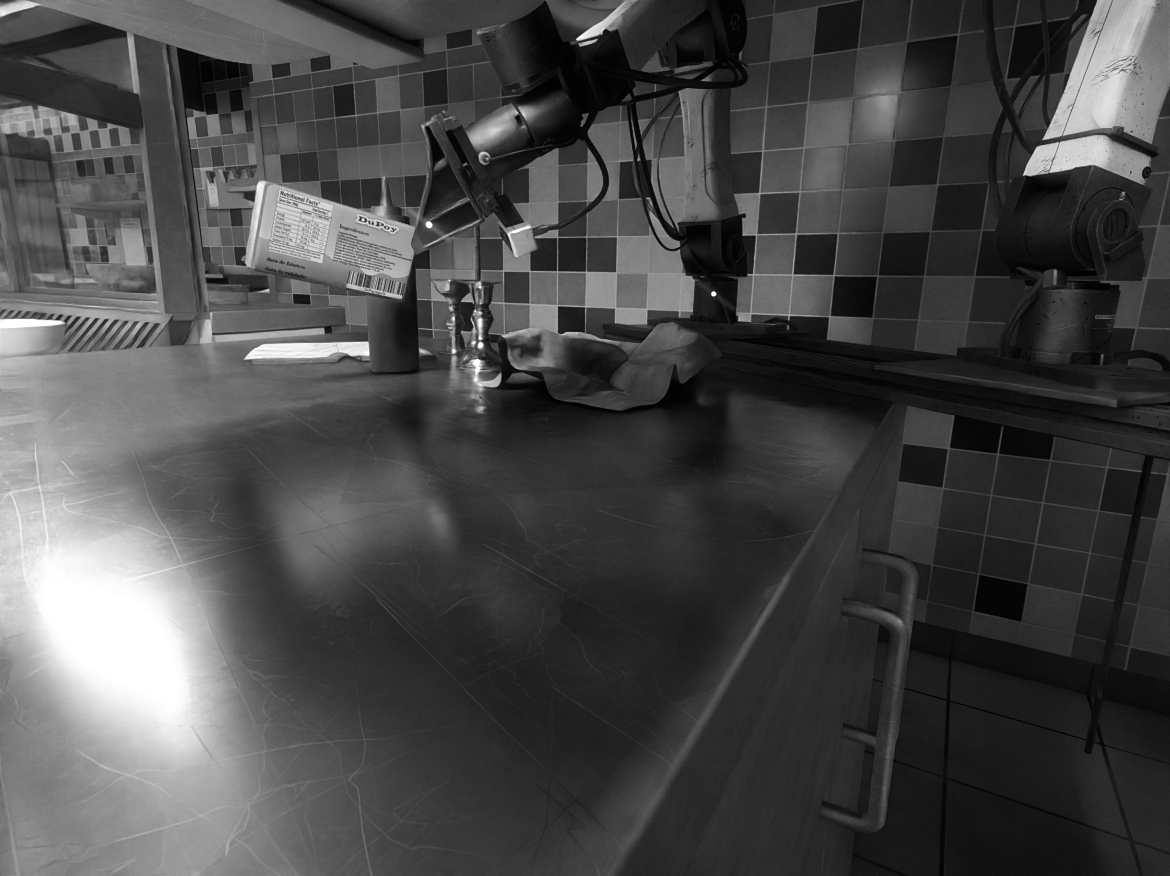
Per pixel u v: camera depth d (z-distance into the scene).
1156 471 1.564
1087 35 0.524
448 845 0.136
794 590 0.271
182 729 0.169
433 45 2.266
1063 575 1.691
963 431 1.732
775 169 1.825
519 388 0.670
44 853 0.134
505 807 0.146
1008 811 1.339
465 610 0.229
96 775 0.154
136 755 0.160
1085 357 0.540
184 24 0.349
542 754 0.161
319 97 2.550
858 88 1.697
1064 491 1.655
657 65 1.922
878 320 1.776
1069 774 1.443
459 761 0.159
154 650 0.203
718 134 0.882
